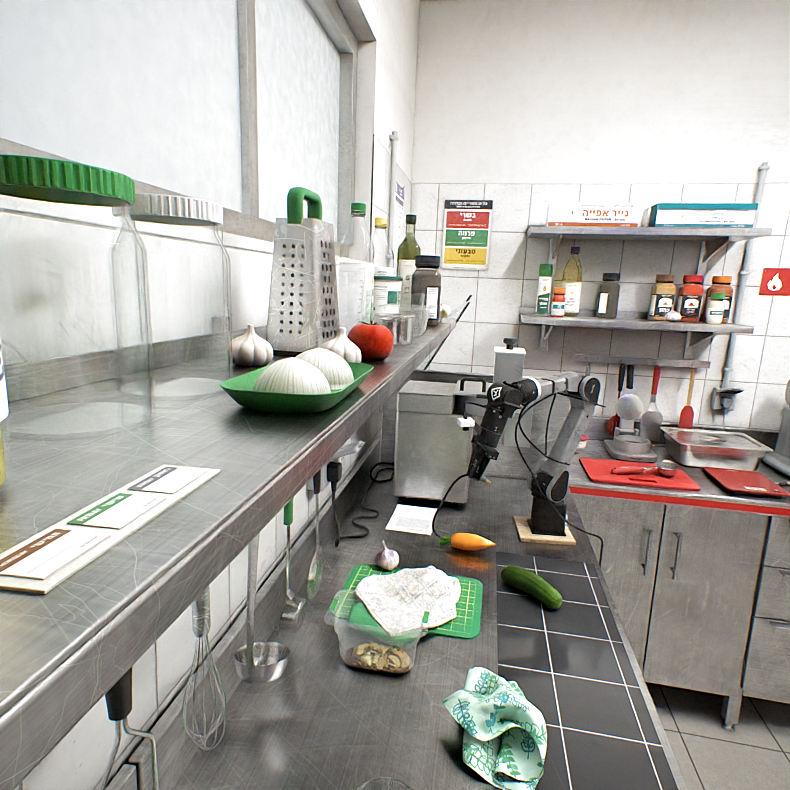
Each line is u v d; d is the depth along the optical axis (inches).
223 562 10.03
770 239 89.21
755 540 74.15
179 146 33.57
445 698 33.61
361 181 67.80
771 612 75.62
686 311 88.43
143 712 27.50
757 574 74.97
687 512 74.96
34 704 5.95
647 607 78.44
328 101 60.76
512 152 93.22
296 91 51.41
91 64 26.28
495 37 90.47
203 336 28.85
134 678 26.50
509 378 64.04
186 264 28.07
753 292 91.04
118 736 20.72
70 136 25.26
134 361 23.44
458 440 64.05
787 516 72.43
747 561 74.86
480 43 91.00
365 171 67.50
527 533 58.50
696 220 81.54
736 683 78.33
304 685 36.11
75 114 25.48
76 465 12.21
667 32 86.38
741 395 94.32
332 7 54.98
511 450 76.32
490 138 93.39
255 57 41.29
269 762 30.44
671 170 89.74
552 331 97.56
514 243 95.84
